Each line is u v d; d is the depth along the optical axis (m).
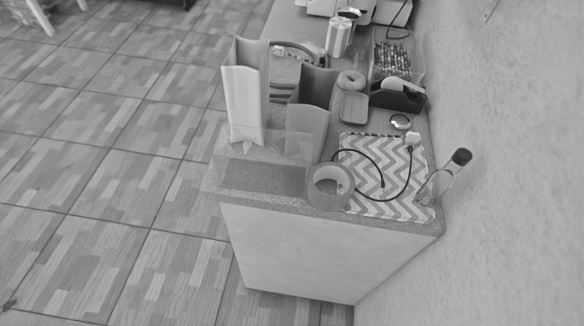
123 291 1.285
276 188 0.650
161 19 2.574
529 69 0.451
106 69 2.136
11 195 1.511
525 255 0.402
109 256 1.368
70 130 1.785
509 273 0.426
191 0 2.712
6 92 1.934
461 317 0.523
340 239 0.736
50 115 1.844
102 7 2.629
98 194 1.549
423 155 0.731
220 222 1.506
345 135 0.751
